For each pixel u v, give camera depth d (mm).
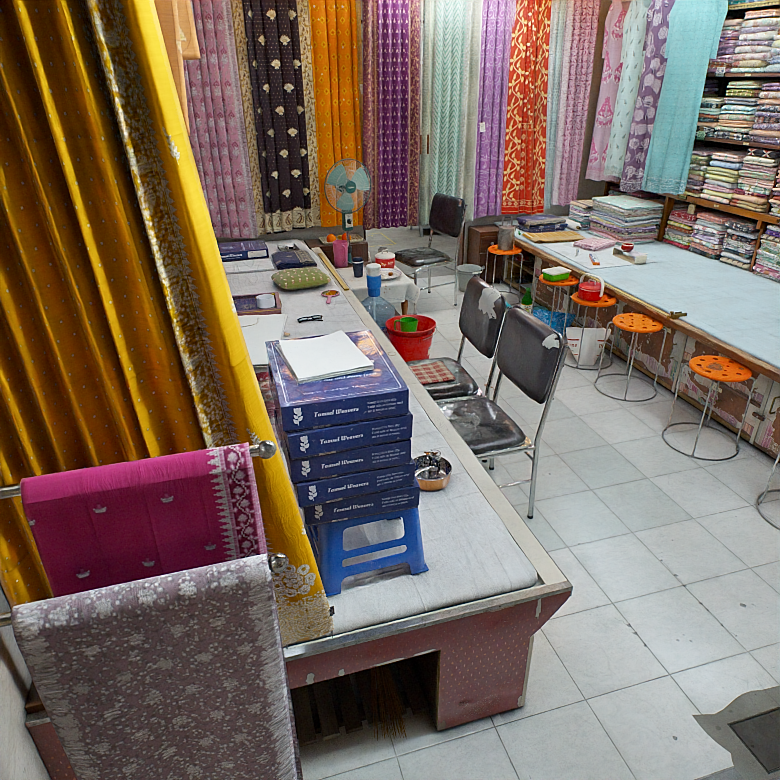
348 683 1882
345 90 4511
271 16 4184
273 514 1230
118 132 879
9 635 1308
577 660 1988
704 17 3903
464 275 5183
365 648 1521
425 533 1808
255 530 1027
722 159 4099
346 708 1808
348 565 1696
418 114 4651
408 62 4458
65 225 897
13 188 862
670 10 4127
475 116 4776
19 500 1090
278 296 3570
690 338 3353
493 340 2684
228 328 1026
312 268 3988
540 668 1963
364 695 1845
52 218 883
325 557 1551
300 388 1385
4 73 788
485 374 3854
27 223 891
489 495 1993
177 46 909
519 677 1765
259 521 1022
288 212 4809
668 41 4130
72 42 790
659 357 3620
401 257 4779
